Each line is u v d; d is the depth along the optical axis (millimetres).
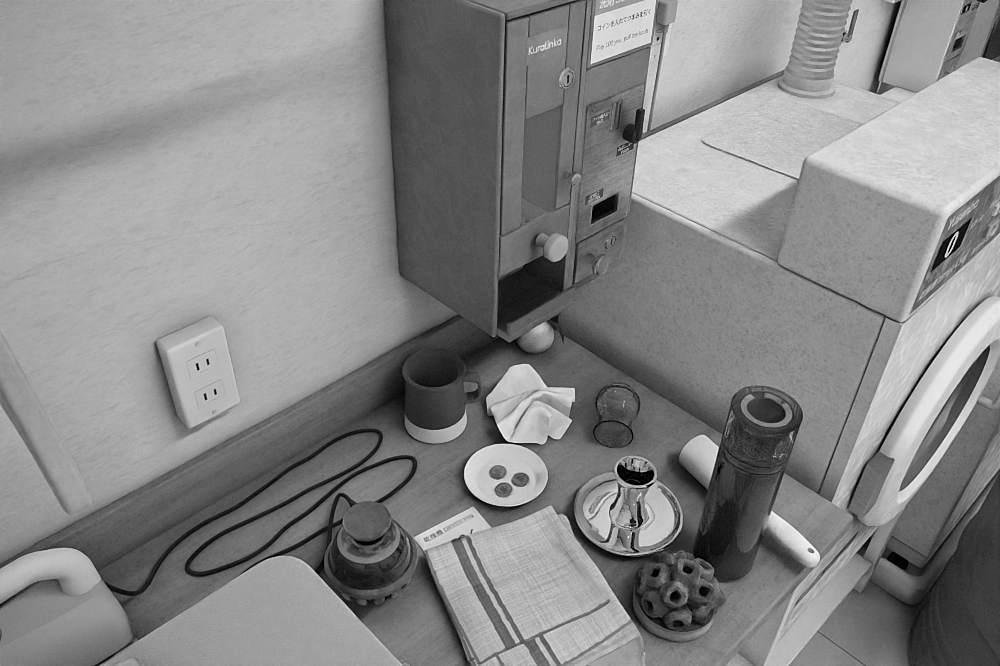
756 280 1101
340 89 961
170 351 929
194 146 867
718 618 989
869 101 1487
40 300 827
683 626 944
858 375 1048
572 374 1324
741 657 1380
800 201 1004
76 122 773
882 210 934
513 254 1015
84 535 979
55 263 821
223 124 879
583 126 997
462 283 1066
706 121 1403
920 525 1918
